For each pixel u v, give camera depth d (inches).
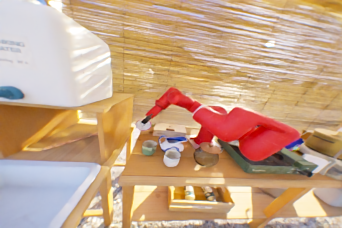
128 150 37.24
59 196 16.12
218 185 16.86
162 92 30.59
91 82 14.50
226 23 24.24
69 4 21.25
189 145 26.04
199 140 25.63
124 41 24.54
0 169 15.73
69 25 10.20
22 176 16.45
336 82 32.47
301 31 25.88
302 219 34.54
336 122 39.87
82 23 22.70
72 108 13.47
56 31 9.63
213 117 13.60
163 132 27.85
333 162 20.41
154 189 30.42
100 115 14.75
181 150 21.69
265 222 27.81
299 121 38.50
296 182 18.84
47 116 22.57
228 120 12.13
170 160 17.32
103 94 18.05
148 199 27.70
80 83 12.62
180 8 22.65
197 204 24.56
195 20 23.62
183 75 28.75
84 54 12.35
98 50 14.84
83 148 21.39
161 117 34.20
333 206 32.14
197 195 30.28
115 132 20.96
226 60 27.71
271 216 26.33
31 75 10.85
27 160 17.15
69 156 18.99
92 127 29.94
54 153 19.23
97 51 14.67
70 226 10.55
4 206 14.23
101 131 15.91
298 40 26.70
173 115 34.21
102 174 16.40
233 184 17.01
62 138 23.62
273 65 29.02
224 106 33.90
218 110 22.06
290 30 25.68
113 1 21.54
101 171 16.88
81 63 12.24
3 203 14.52
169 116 34.25
